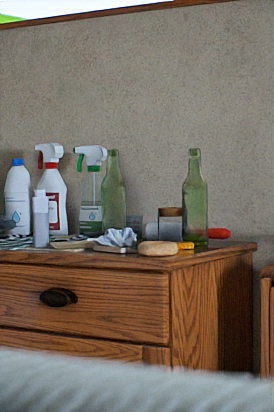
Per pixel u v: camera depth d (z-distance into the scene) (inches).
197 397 14.73
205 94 87.66
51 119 98.23
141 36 91.34
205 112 87.77
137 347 73.00
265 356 73.27
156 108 90.81
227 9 85.83
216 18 86.54
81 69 95.68
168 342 71.88
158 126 90.79
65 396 15.40
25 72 99.93
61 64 97.11
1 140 102.36
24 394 15.62
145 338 72.52
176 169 89.91
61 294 75.71
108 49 93.64
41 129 99.07
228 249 79.28
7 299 80.43
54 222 91.60
